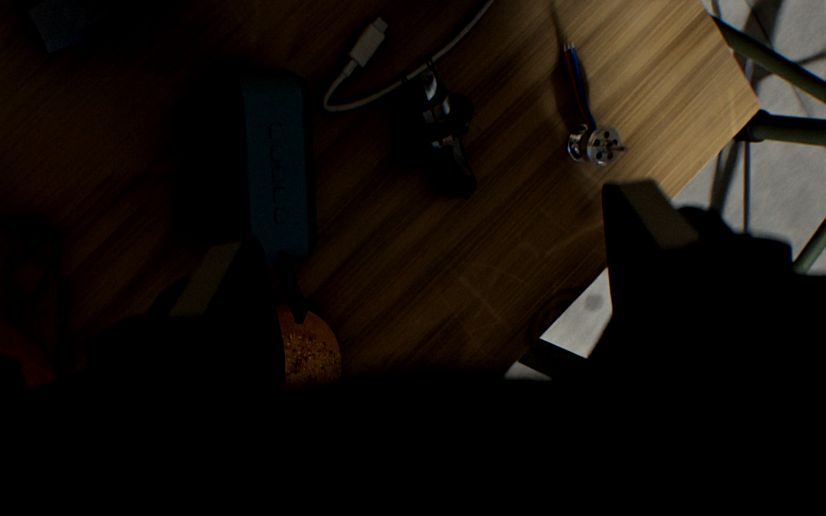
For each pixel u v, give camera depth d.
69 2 0.513
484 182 0.670
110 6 0.521
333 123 0.621
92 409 0.123
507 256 0.691
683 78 0.708
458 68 0.643
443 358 0.693
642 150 0.710
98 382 0.101
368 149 0.634
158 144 0.585
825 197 1.931
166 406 0.093
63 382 0.133
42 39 0.516
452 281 0.680
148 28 0.567
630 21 0.680
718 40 0.711
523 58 0.658
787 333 0.116
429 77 0.597
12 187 0.562
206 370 0.099
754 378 0.087
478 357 0.703
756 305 0.092
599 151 0.669
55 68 0.554
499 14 0.644
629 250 0.142
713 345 0.086
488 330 0.701
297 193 0.544
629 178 0.712
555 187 0.692
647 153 0.712
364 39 0.608
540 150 0.680
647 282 0.101
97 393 0.099
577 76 0.676
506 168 0.674
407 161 0.646
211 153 0.560
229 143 0.530
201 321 0.135
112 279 0.595
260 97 0.523
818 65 1.845
